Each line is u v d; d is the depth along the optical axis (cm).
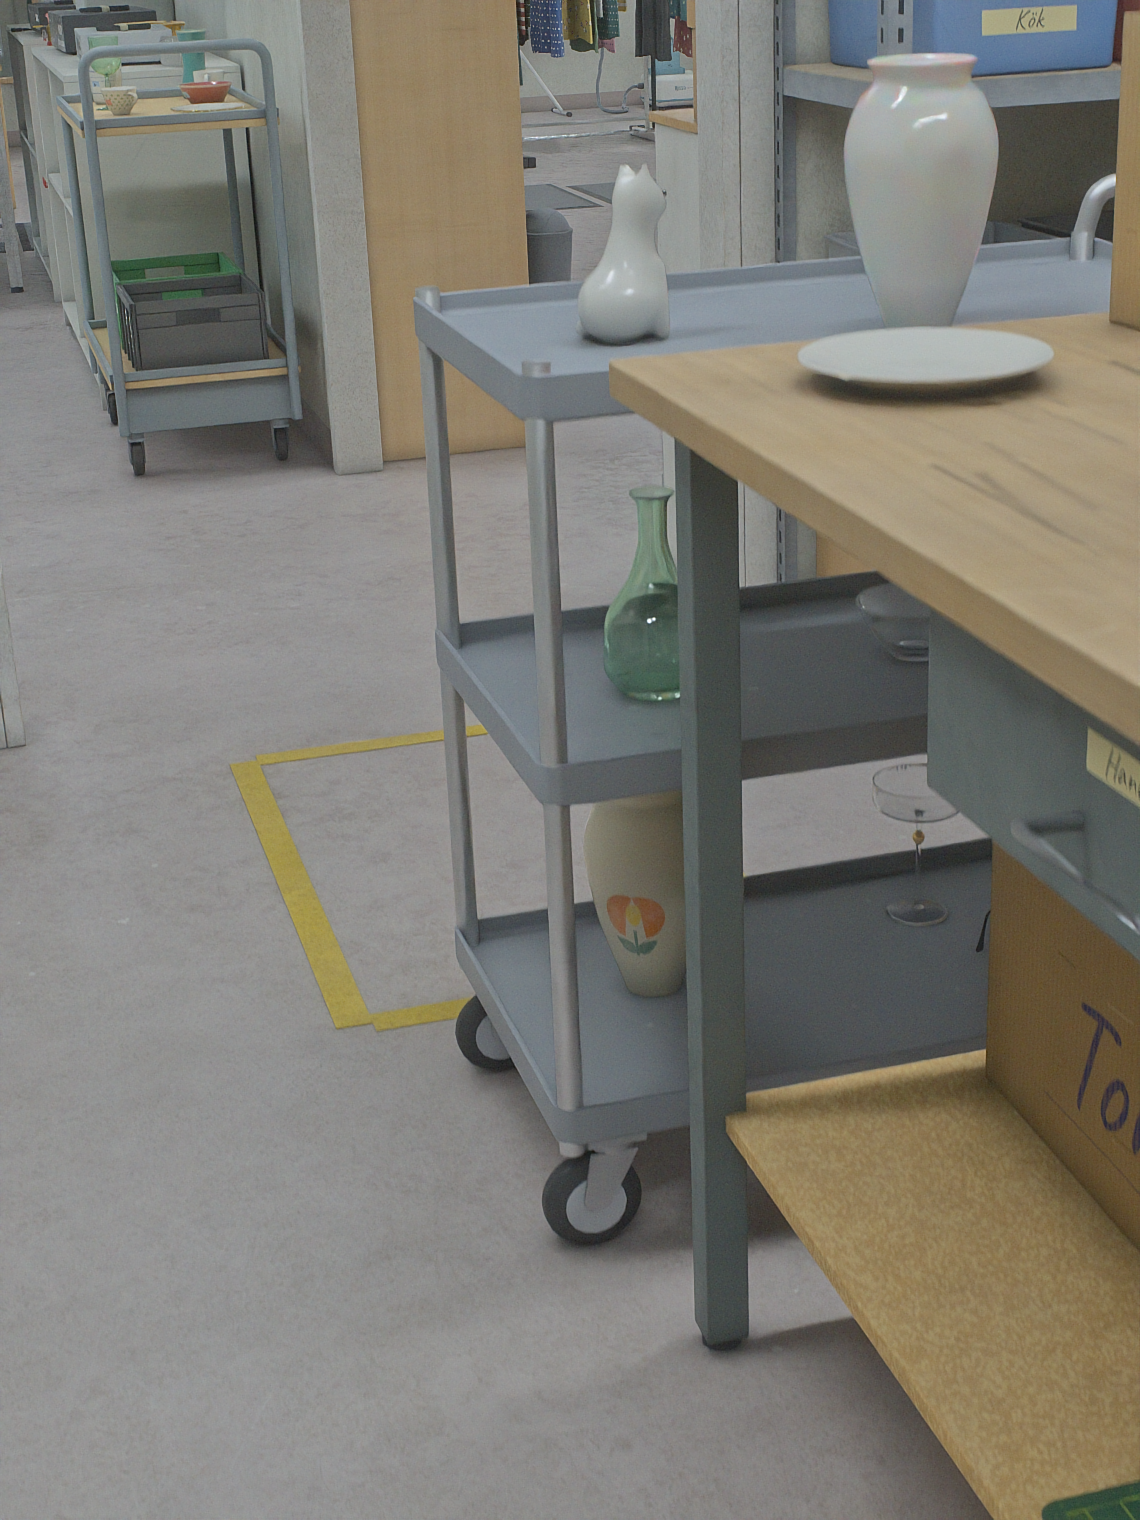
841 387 162.3
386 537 465.8
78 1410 198.6
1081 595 113.6
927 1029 226.7
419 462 526.4
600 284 204.2
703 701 179.2
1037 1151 186.1
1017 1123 190.4
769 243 363.4
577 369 197.2
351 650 396.6
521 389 185.7
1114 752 110.0
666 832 225.7
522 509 482.6
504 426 533.9
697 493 172.9
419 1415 196.0
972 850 265.2
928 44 318.1
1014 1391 156.9
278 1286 215.1
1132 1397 155.7
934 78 195.6
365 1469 189.6
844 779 330.6
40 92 693.0
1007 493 132.8
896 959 241.6
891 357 167.8
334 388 510.1
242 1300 213.2
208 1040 262.4
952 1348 161.7
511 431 534.8
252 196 592.6
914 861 263.5
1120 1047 170.3
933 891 257.4
